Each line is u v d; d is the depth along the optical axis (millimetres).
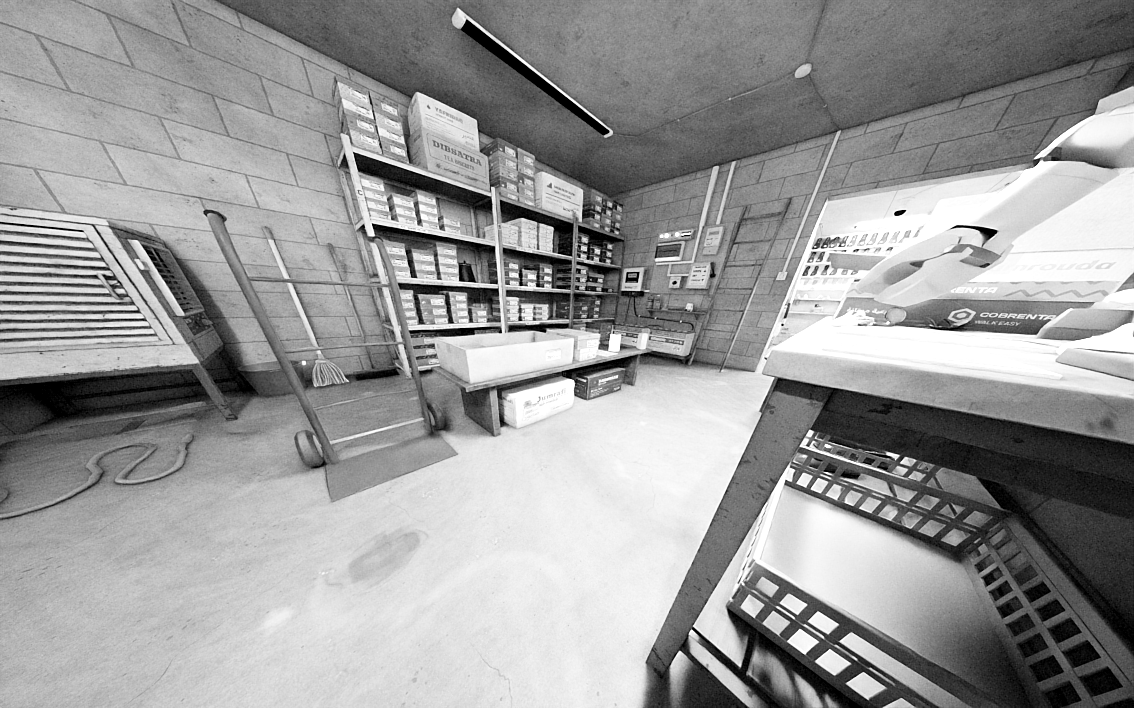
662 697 461
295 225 1627
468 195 2066
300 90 1465
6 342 891
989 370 155
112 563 638
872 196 2544
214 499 839
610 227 3070
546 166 2606
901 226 3390
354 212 1780
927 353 195
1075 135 277
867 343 242
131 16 1111
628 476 1036
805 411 212
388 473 986
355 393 1737
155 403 1472
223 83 1303
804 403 211
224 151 1371
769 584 501
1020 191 303
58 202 1142
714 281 2756
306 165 1573
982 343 271
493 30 1299
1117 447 132
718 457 1192
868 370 172
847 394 196
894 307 567
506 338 1515
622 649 522
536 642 527
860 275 3761
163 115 1230
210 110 1305
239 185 1439
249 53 1322
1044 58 1316
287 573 633
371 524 775
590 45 1353
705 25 1232
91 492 845
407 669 481
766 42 1298
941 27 1195
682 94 1645
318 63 1474
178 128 1266
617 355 1761
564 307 3186
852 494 765
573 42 1342
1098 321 381
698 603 359
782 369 205
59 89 1069
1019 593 437
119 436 1151
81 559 644
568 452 1179
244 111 1370
